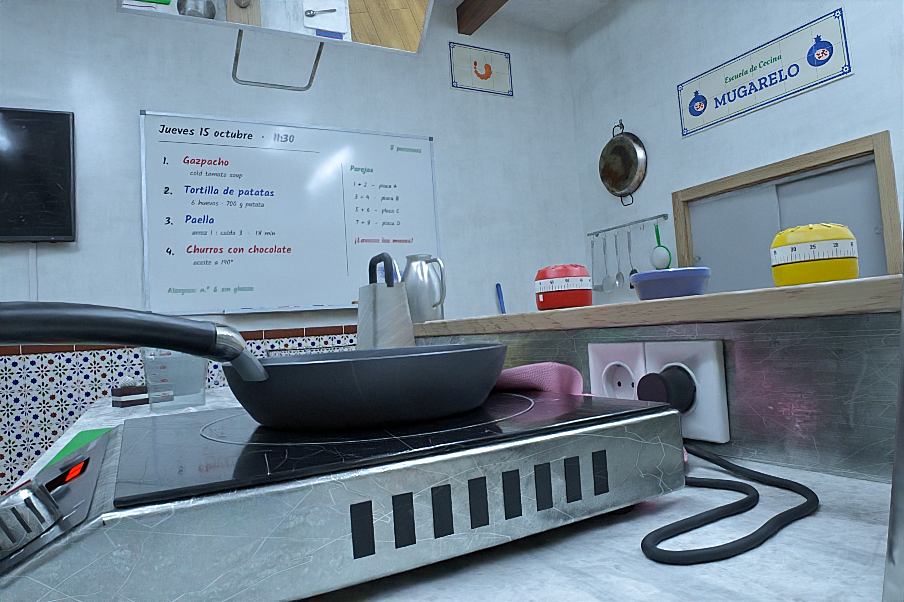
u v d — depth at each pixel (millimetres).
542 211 3650
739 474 406
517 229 3549
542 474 302
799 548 279
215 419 430
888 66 2161
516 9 3512
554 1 3444
